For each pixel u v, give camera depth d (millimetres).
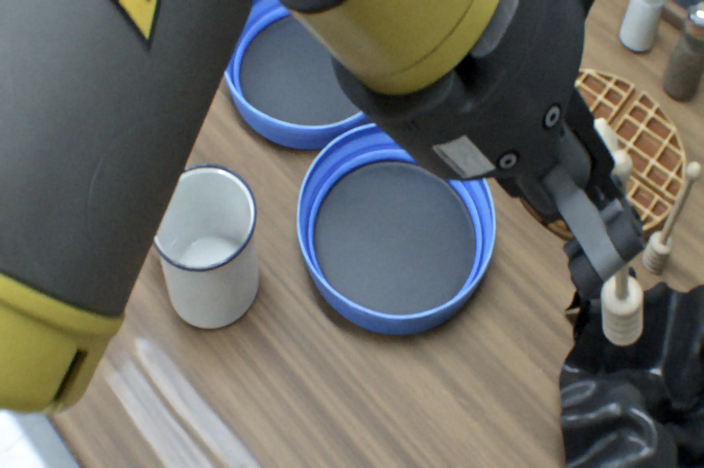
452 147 264
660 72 887
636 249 284
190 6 174
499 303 742
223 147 821
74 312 173
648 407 641
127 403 685
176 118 180
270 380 699
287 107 843
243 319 727
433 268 753
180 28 173
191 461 663
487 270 759
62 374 178
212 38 182
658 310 698
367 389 697
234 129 832
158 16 169
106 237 175
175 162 187
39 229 165
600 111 841
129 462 661
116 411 682
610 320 435
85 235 171
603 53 899
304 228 758
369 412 687
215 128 832
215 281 674
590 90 847
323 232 770
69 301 173
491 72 247
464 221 781
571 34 264
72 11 162
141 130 174
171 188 191
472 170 276
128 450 666
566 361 708
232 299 700
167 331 719
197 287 676
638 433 623
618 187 341
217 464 662
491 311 738
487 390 700
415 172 808
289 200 791
